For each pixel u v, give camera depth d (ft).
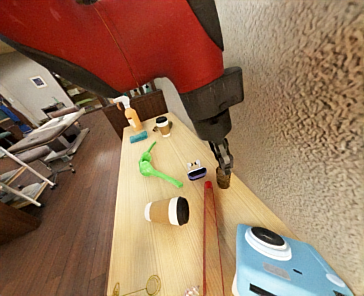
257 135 0.812
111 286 0.812
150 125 2.811
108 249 3.321
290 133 0.609
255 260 0.544
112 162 6.568
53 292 2.858
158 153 1.882
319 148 0.520
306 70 0.466
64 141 8.403
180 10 0.415
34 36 0.270
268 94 0.638
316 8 0.388
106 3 0.377
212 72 0.549
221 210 1.039
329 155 0.498
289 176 0.705
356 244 0.527
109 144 8.358
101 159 7.047
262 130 0.759
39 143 6.371
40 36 0.273
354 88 0.378
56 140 7.972
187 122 2.254
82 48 0.334
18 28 0.253
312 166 0.572
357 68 0.360
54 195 5.485
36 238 4.026
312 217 0.669
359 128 0.399
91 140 9.588
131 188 1.444
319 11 0.385
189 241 0.915
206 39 0.484
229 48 0.758
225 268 0.766
